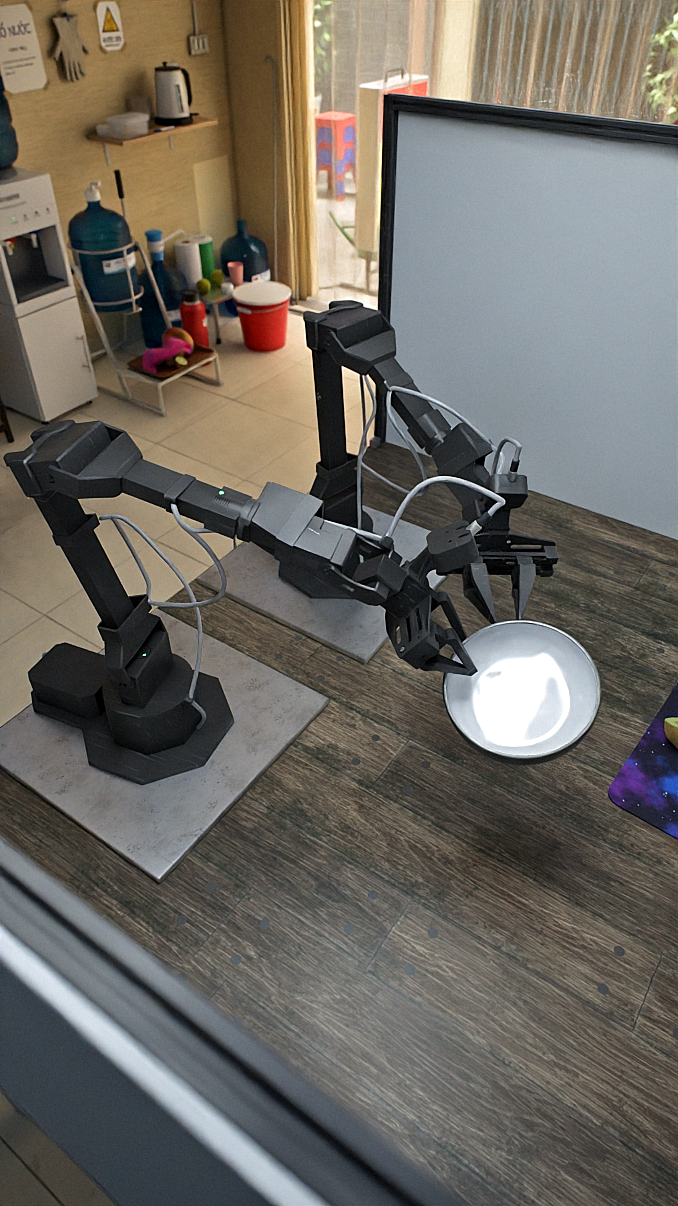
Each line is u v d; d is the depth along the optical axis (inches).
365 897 36.91
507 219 52.15
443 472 42.07
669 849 38.79
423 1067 31.47
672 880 37.55
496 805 40.71
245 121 163.00
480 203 52.59
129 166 149.24
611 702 46.01
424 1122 30.04
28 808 40.59
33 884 9.63
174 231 164.01
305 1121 7.90
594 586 53.94
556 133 47.63
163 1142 9.72
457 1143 29.53
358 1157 7.54
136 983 8.91
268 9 147.13
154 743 41.69
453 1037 32.31
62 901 9.47
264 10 147.68
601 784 41.69
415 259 57.56
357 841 39.13
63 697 43.57
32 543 113.46
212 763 42.12
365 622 50.49
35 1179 56.46
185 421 140.75
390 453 67.23
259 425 139.55
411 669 48.03
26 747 42.94
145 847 38.34
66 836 39.35
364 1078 31.18
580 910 36.42
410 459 66.49
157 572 108.48
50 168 136.53
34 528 116.22
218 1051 8.38
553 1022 32.74
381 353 42.49
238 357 160.97
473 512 40.03
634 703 45.96
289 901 36.76
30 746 42.99
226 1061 8.31
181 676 42.49
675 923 35.95
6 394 140.30
